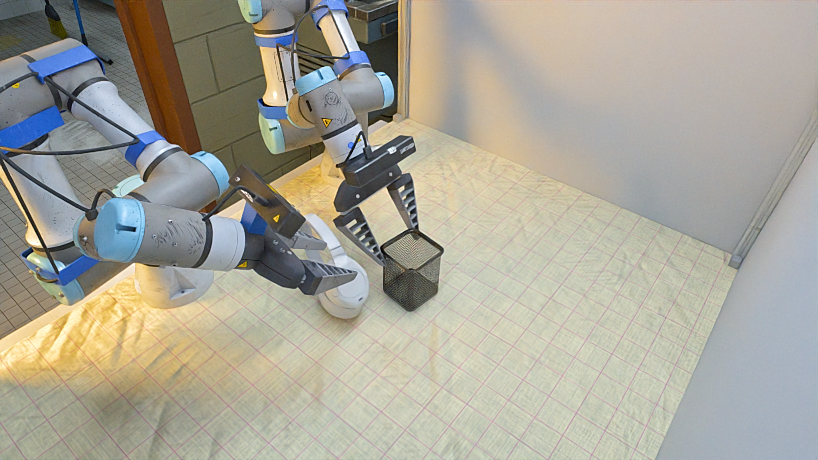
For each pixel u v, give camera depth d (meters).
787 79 0.815
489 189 1.158
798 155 0.845
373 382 0.782
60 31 3.595
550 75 1.070
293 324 0.860
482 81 1.182
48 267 0.681
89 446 0.694
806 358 0.279
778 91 0.831
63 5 4.176
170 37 1.558
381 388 0.775
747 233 0.958
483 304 0.905
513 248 1.015
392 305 0.897
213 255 0.567
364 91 0.891
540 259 0.993
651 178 1.045
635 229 1.068
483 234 1.043
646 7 0.892
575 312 0.896
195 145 1.791
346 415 0.741
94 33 3.738
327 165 1.136
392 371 0.798
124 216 0.492
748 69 0.842
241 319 0.865
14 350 0.805
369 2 1.613
